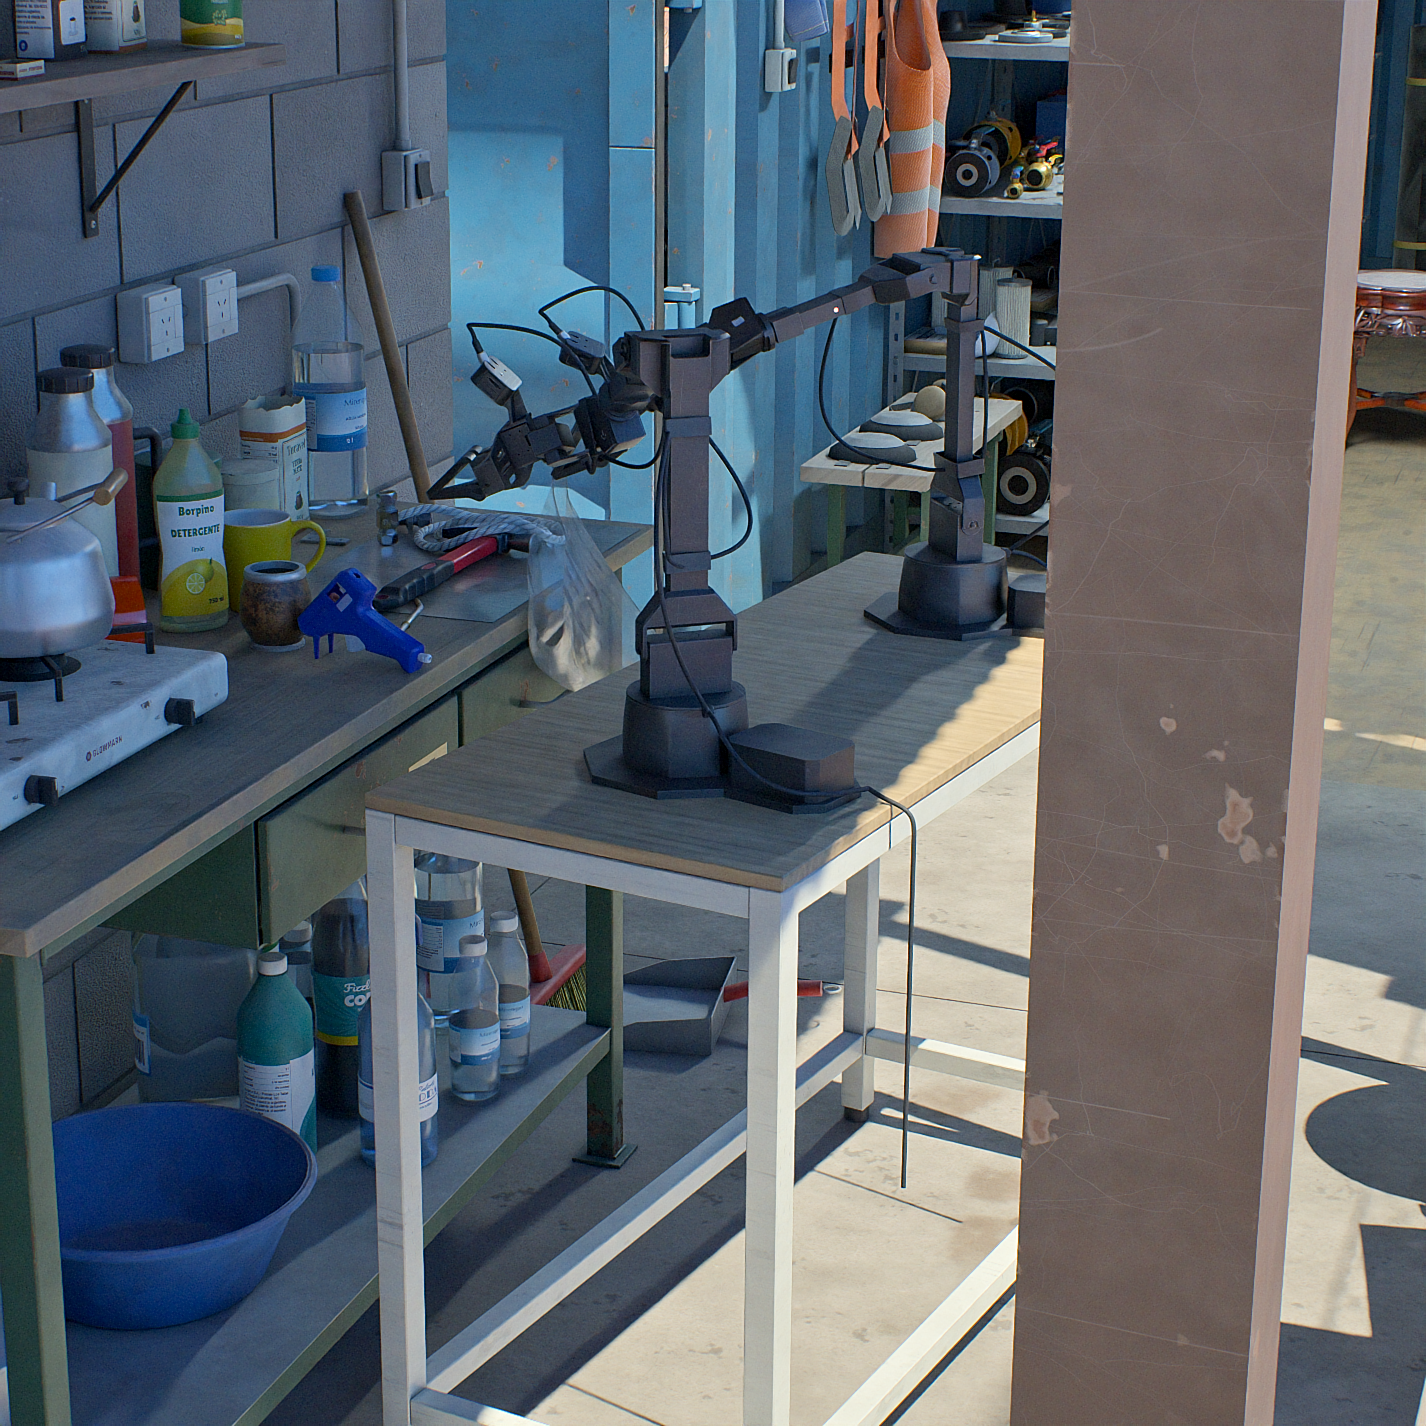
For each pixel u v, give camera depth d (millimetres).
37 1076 2494
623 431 3116
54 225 3346
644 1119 4074
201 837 2655
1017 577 3528
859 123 6637
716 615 2946
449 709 3245
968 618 3493
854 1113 4066
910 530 7348
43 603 2765
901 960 4639
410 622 3269
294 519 3658
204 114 3646
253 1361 3048
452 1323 3525
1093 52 646
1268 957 692
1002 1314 3555
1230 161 643
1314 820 735
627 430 3117
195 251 3661
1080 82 649
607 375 3355
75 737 2664
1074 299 663
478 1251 3700
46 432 3079
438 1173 3468
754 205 5919
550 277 5665
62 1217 3286
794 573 6440
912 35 6614
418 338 4329
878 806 2883
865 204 6447
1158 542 672
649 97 5475
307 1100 3464
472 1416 3067
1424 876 5021
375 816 2912
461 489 3246
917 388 7356
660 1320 3535
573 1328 3515
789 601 3620
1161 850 693
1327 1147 4004
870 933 3987
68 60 3127
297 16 3853
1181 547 671
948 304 3456
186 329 3623
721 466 5875
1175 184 648
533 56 5570
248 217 3783
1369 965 4634
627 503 5724
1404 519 7530
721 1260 3682
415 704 3166
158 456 3314
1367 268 11094
